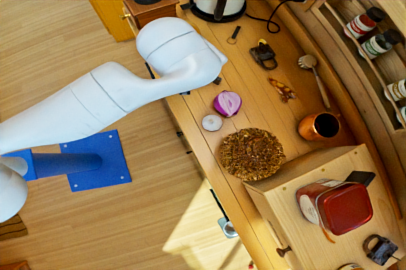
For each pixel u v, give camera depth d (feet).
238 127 1.958
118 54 5.039
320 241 1.249
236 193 1.871
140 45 0.734
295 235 1.245
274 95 2.030
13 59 4.821
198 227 4.583
